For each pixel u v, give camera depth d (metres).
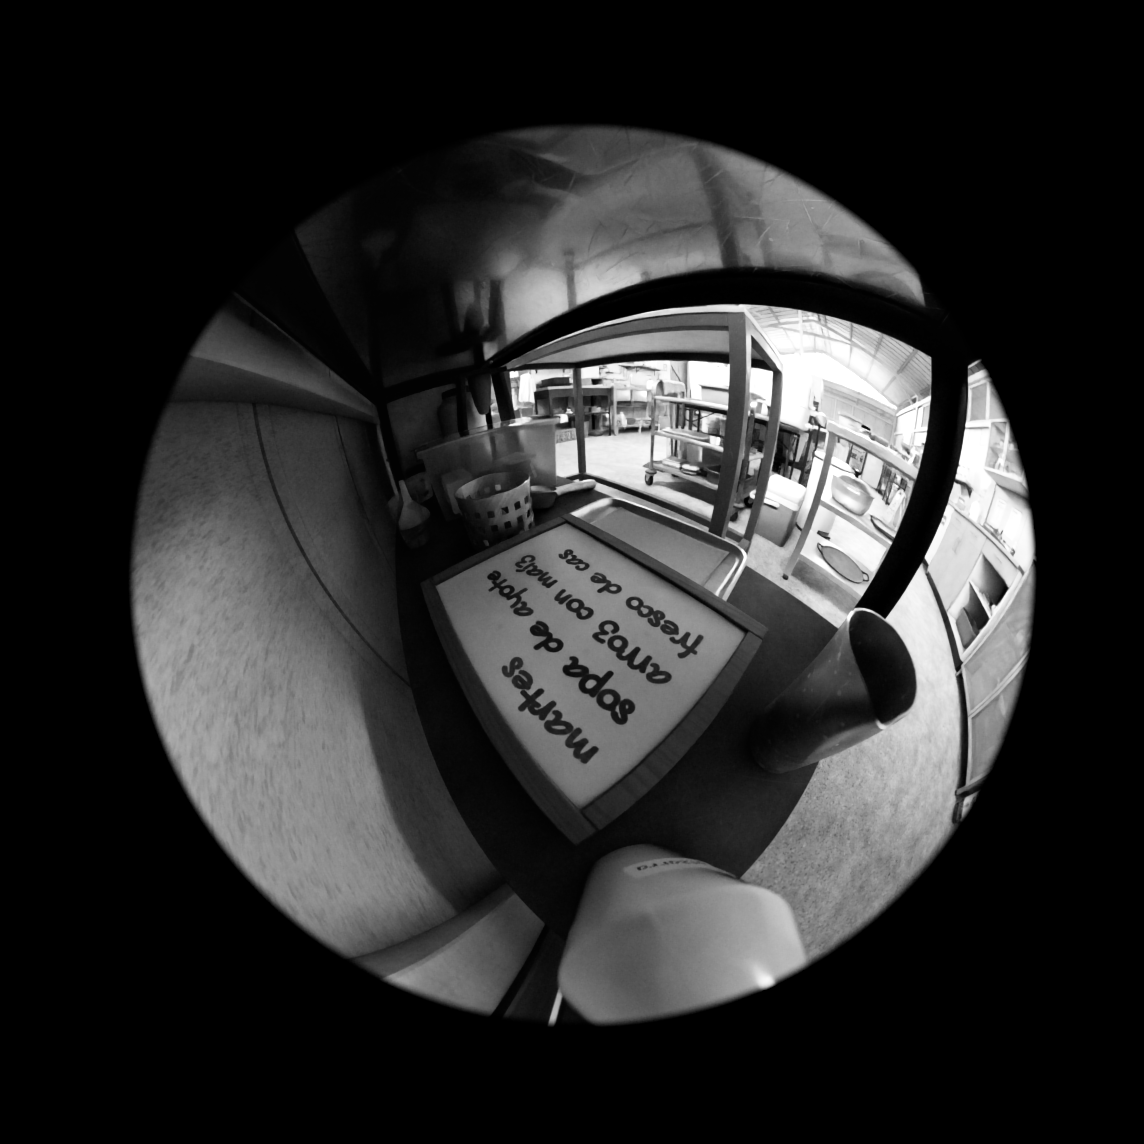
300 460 0.168
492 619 0.252
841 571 0.726
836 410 3.884
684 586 0.268
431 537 0.459
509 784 0.147
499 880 0.126
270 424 0.079
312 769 0.060
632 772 0.132
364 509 0.493
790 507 1.020
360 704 0.183
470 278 0.119
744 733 0.161
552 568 0.311
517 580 0.297
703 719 0.155
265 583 0.089
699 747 0.161
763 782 0.120
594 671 0.203
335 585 0.241
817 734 0.080
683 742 0.144
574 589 0.281
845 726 0.061
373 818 0.080
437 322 0.213
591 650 0.219
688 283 0.140
